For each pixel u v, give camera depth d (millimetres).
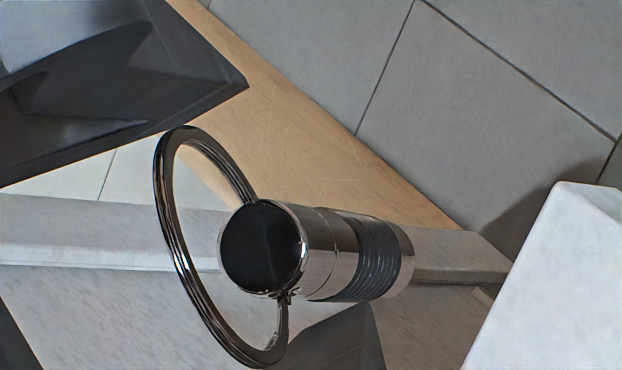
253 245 190
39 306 1024
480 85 1457
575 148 1375
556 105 1391
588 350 319
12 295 1021
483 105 1455
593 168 1361
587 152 1366
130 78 144
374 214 1551
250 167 1692
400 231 231
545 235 328
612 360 315
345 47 1592
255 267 190
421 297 1316
